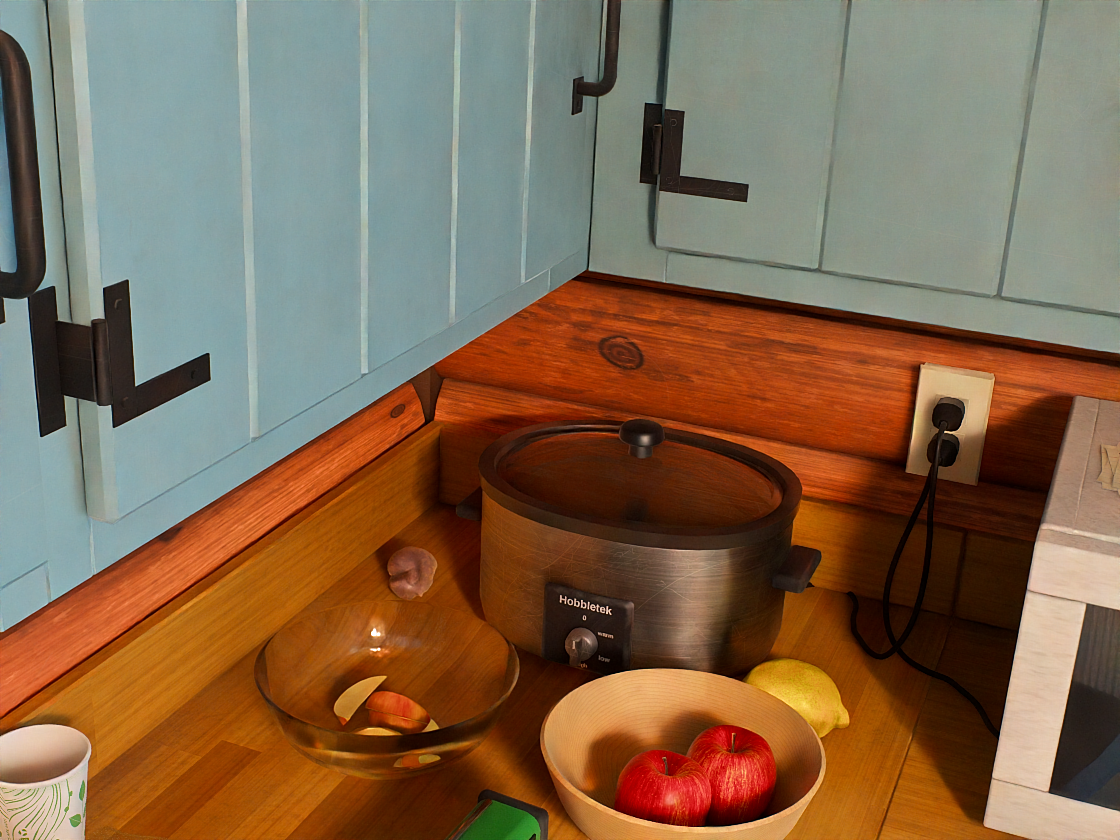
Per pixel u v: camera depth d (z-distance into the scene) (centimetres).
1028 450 149.7
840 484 160.4
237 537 143.4
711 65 116.2
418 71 89.0
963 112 109.8
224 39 70.3
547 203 112.1
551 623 138.5
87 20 61.2
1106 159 106.8
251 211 75.2
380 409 169.7
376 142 85.8
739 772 114.9
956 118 110.1
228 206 73.1
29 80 54.3
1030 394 148.2
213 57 69.7
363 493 159.6
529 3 102.3
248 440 78.8
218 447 76.2
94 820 118.0
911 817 123.2
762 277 122.4
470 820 104.9
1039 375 148.0
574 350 166.9
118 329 66.6
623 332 164.0
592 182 126.2
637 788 111.7
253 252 76.0
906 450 155.9
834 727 131.5
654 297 163.2
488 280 104.4
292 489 152.2
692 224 121.1
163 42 66.1
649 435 140.9
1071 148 107.5
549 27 106.3
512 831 105.2
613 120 123.2
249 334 77.5
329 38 79.0
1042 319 114.4
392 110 86.9
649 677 127.0
